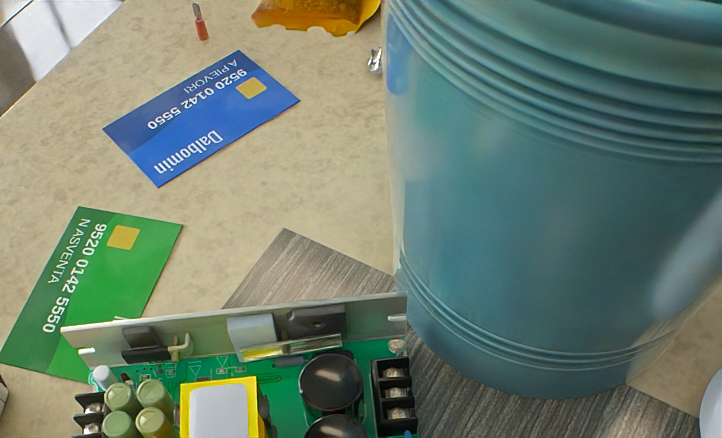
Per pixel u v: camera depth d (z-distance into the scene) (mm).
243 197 306
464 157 166
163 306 283
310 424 246
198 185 309
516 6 117
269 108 327
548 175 154
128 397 235
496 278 199
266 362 262
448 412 261
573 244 172
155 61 344
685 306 207
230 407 216
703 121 129
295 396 256
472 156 163
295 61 341
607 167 145
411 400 241
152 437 229
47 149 322
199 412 215
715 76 118
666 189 148
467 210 181
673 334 238
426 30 146
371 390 256
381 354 262
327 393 228
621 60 120
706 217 158
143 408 247
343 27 350
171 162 314
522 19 122
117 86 338
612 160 143
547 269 185
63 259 294
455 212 186
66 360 274
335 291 283
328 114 325
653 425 257
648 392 263
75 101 334
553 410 260
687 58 113
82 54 349
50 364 273
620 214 158
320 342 254
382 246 293
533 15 117
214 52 345
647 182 147
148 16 360
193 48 347
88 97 335
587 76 127
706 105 126
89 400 247
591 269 179
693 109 127
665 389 263
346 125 322
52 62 1425
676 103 126
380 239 294
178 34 352
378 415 238
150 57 346
